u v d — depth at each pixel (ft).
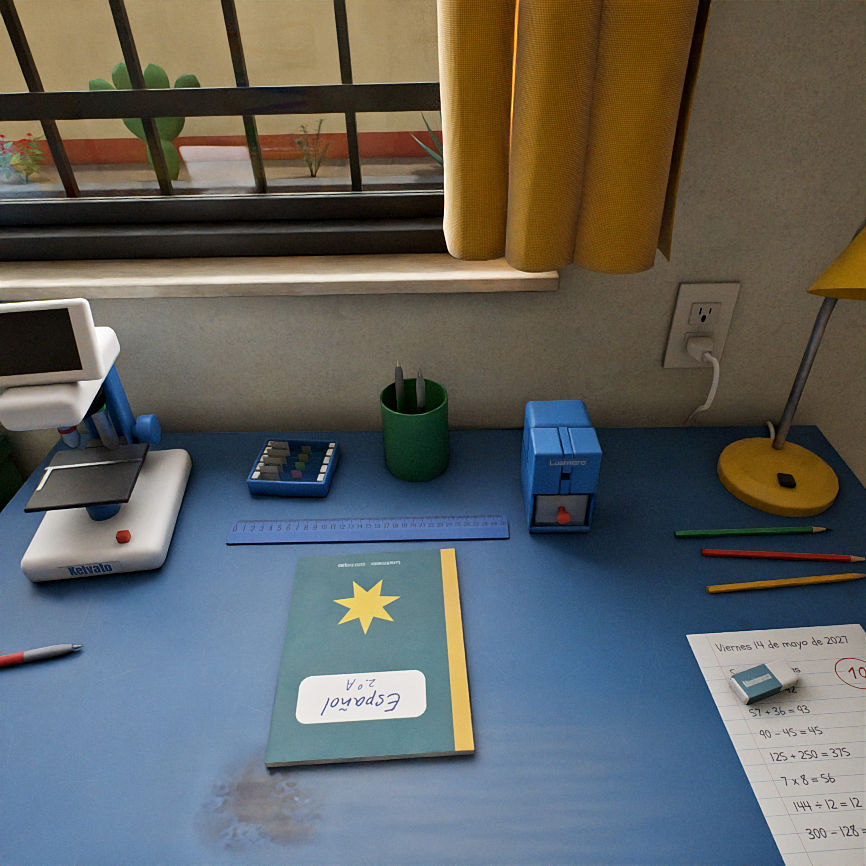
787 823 1.531
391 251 2.576
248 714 1.788
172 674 1.894
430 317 2.585
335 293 2.422
